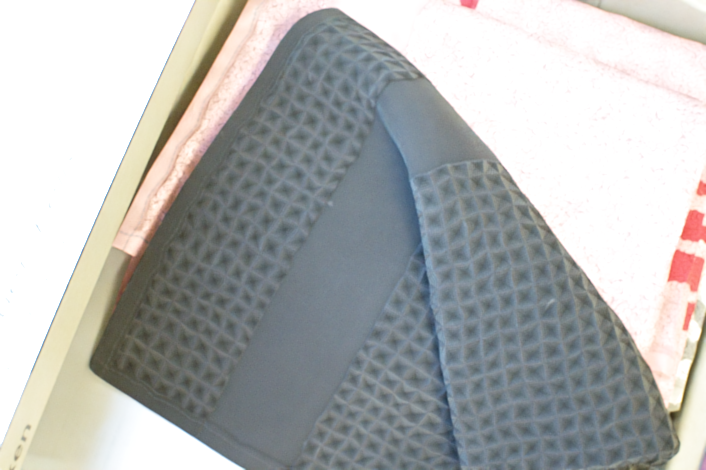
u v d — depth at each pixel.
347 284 0.351
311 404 0.362
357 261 0.351
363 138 0.364
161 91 0.318
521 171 0.376
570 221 0.371
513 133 0.381
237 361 0.360
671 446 0.334
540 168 0.377
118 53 0.258
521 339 0.336
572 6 0.413
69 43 0.221
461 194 0.339
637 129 0.378
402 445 0.367
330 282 0.351
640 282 0.359
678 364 0.373
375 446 0.368
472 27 0.392
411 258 0.351
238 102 0.385
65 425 0.366
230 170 0.361
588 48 0.409
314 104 0.366
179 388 0.365
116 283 0.386
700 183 0.390
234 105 0.385
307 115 0.366
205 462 0.365
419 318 0.349
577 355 0.334
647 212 0.369
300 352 0.356
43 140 0.225
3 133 0.201
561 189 0.375
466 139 0.348
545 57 0.386
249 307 0.355
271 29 0.397
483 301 0.337
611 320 0.340
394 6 0.396
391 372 0.355
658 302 0.356
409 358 0.353
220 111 0.385
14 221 0.223
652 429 0.333
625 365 0.336
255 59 0.392
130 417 0.369
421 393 0.357
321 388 0.360
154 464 0.363
